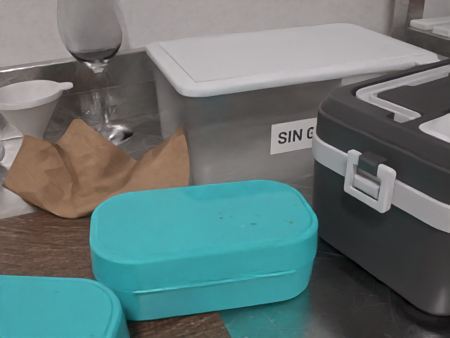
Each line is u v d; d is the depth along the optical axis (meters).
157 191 0.394
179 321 0.349
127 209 0.369
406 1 0.728
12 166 0.487
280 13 0.753
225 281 0.333
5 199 0.513
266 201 0.381
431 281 0.326
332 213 0.398
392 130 0.325
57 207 0.475
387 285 0.376
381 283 0.381
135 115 0.711
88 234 0.448
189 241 0.333
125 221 0.354
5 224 0.465
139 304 0.331
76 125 0.531
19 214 0.486
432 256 0.317
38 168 0.480
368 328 0.340
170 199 0.383
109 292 0.291
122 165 0.542
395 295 0.368
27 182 0.471
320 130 0.383
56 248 0.429
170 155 0.497
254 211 0.368
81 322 0.268
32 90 0.565
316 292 0.375
